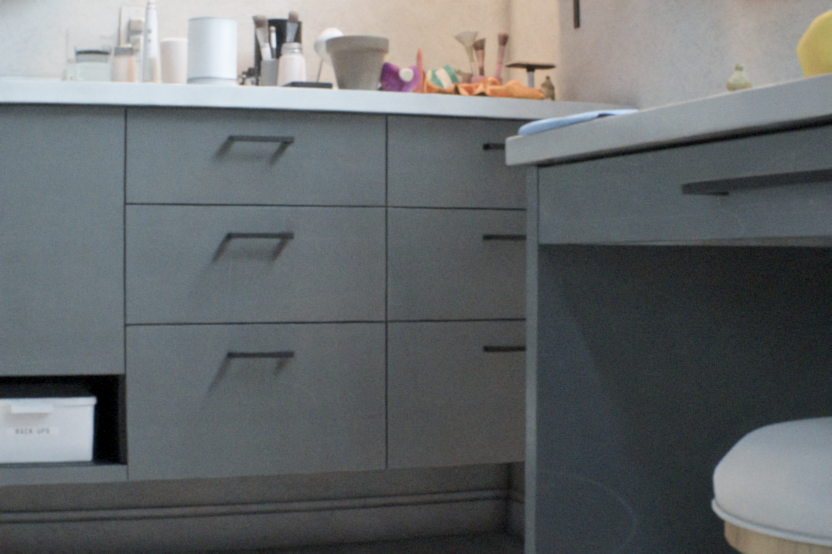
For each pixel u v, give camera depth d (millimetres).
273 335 2216
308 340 2237
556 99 2752
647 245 1430
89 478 2108
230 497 2754
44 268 2082
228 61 2183
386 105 2261
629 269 1422
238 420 2195
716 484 989
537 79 2837
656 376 1435
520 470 2923
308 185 2235
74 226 2099
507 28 2969
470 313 2339
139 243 2136
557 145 1290
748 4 2081
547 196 1357
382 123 2280
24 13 2596
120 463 2138
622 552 1423
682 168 1110
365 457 2273
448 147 2323
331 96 2227
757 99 969
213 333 2180
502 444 2363
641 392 1429
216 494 2744
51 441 2122
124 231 2140
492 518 2950
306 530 2800
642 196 1175
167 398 2154
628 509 1425
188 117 2163
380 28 2864
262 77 2441
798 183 891
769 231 990
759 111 967
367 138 2271
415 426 2305
